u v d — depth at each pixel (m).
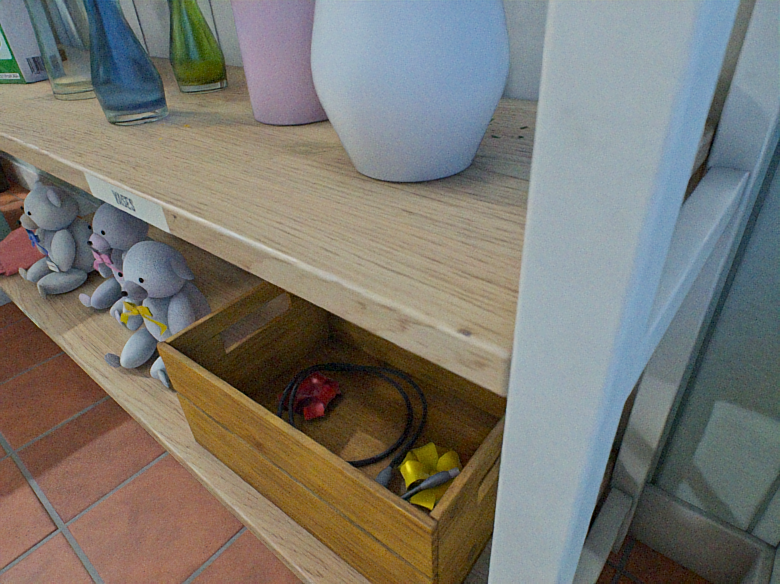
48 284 0.912
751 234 0.407
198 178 0.328
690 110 0.105
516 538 0.208
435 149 0.282
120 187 0.327
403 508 0.361
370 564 0.449
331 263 0.226
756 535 0.530
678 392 0.491
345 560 0.485
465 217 0.258
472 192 0.285
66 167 0.379
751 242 0.408
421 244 0.236
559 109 0.115
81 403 0.891
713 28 0.097
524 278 0.144
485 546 0.491
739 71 0.326
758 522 0.523
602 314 0.133
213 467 0.592
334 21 0.255
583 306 0.135
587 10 0.102
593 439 0.156
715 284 0.398
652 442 0.506
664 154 0.106
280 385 0.685
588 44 0.105
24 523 0.698
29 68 0.671
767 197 0.387
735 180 0.334
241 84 0.592
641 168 0.110
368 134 0.279
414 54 0.245
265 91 0.413
